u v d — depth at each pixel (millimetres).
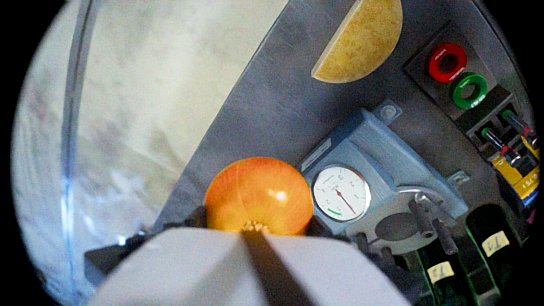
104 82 1314
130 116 1448
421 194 319
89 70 1271
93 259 94
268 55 311
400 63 297
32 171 1944
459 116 318
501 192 395
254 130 385
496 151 307
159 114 1419
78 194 2045
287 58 311
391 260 390
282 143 395
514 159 232
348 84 323
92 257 95
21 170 1971
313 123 366
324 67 284
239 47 1135
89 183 1919
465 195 422
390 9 238
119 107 1414
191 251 81
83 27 1116
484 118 279
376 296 64
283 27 287
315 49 300
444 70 283
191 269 68
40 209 2365
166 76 1262
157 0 1023
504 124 284
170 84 1290
